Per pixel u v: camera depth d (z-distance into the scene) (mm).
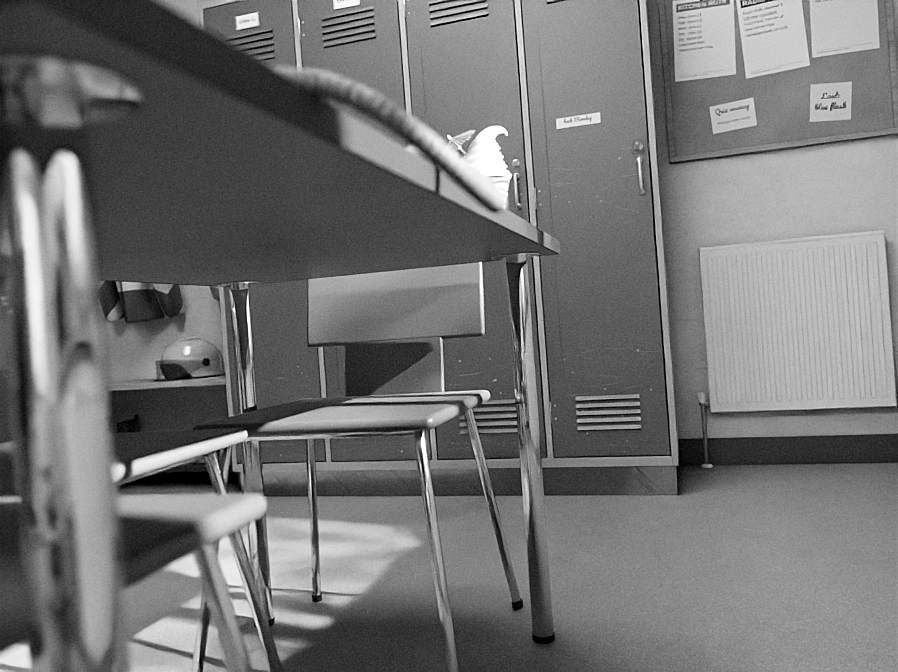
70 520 320
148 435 1123
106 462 335
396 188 637
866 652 1214
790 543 1790
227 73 356
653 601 1494
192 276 1308
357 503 2547
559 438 2410
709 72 2701
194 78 337
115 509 339
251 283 1513
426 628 1442
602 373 2364
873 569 1580
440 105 2496
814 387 2596
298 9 2640
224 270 1243
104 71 316
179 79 339
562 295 2394
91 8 273
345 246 1030
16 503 671
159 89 350
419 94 2516
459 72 2473
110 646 329
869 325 2537
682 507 2188
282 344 2696
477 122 2460
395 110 449
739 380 2664
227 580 1823
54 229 320
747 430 2711
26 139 317
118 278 1246
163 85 346
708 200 2727
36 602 320
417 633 1422
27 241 317
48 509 317
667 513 2135
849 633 1287
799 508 2086
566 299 2391
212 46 346
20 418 320
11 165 317
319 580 1626
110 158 469
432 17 2490
